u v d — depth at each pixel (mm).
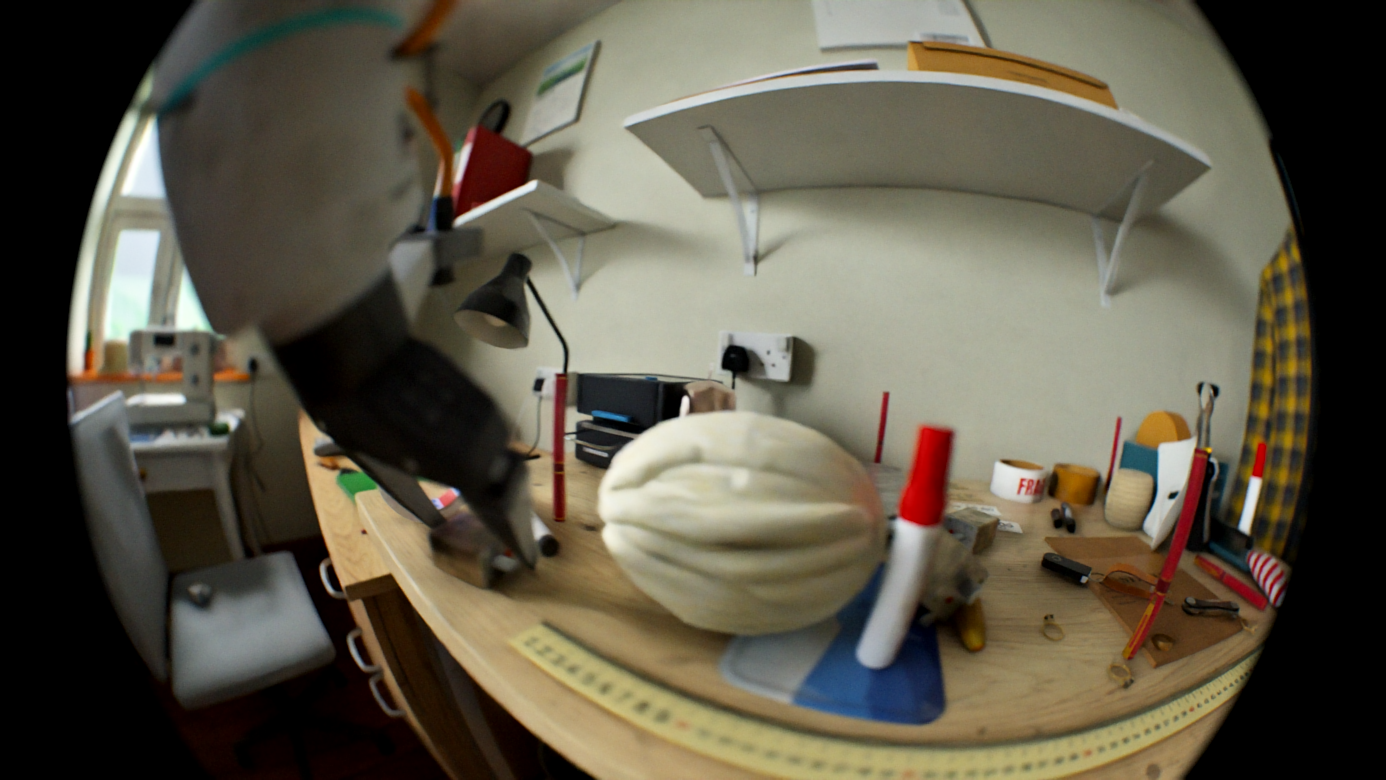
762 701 126
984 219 482
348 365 84
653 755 93
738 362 657
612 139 880
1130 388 333
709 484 166
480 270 1180
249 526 524
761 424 193
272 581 326
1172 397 262
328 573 869
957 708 95
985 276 492
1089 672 69
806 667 148
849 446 618
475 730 272
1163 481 168
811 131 450
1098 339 375
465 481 114
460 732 327
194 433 270
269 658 172
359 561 285
